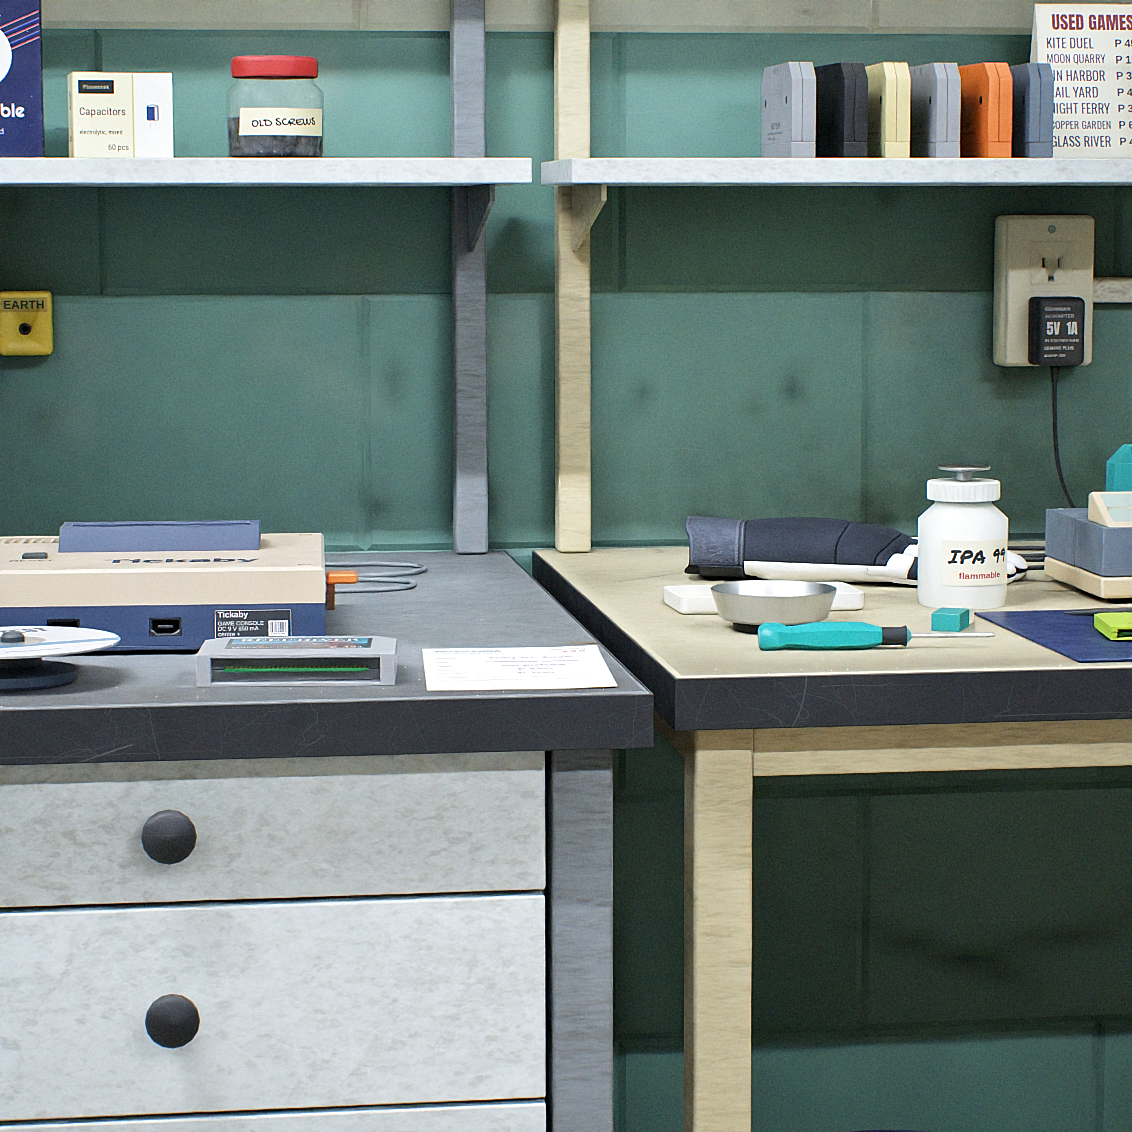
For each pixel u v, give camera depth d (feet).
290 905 5.295
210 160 6.618
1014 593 6.604
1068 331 7.387
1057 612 6.232
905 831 7.738
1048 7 7.343
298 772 5.267
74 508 7.340
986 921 7.799
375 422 7.418
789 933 7.729
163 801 5.239
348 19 7.284
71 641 5.358
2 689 5.262
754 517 7.581
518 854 5.340
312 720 5.162
